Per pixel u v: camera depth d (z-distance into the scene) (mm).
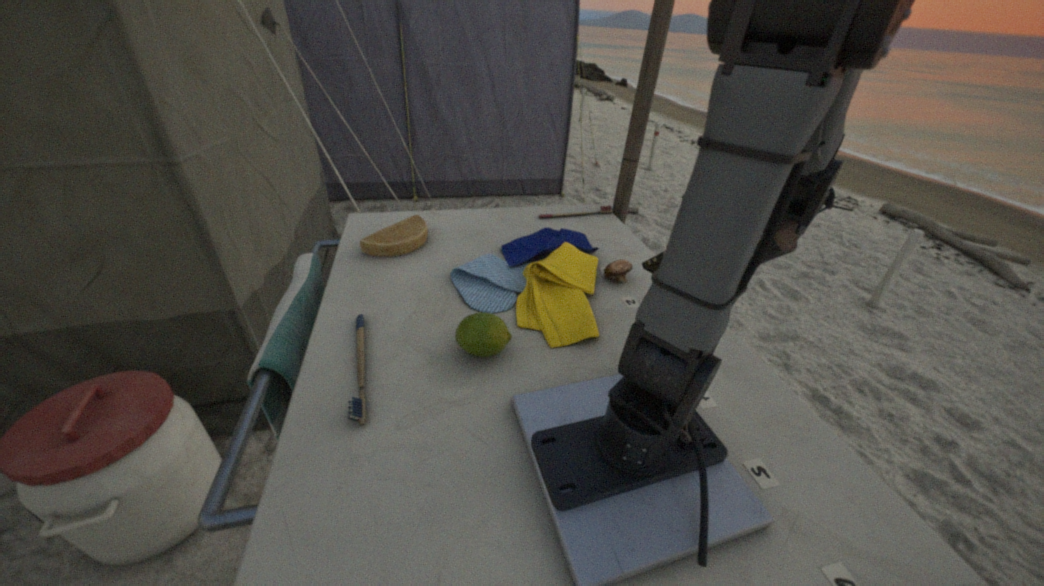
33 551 970
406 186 2894
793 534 351
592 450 382
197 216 916
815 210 405
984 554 1098
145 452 875
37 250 865
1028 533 1154
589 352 530
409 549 323
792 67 209
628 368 337
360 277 646
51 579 926
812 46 209
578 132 5109
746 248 260
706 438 401
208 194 952
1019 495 1252
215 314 1066
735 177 246
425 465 384
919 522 367
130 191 854
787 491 384
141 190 858
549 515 352
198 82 913
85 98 751
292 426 410
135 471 859
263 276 1184
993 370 1741
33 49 697
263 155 1190
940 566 336
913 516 371
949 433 1439
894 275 1993
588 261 697
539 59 2679
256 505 356
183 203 898
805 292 2187
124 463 845
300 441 397
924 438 1413
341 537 327
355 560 314
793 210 426
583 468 366
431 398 451
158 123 805
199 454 1004
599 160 4099
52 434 832
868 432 1420
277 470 371
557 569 317
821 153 355
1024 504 1228
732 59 226
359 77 2483
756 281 2254
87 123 777
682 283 289
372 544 324
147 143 817
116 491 840
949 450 1377
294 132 1455
